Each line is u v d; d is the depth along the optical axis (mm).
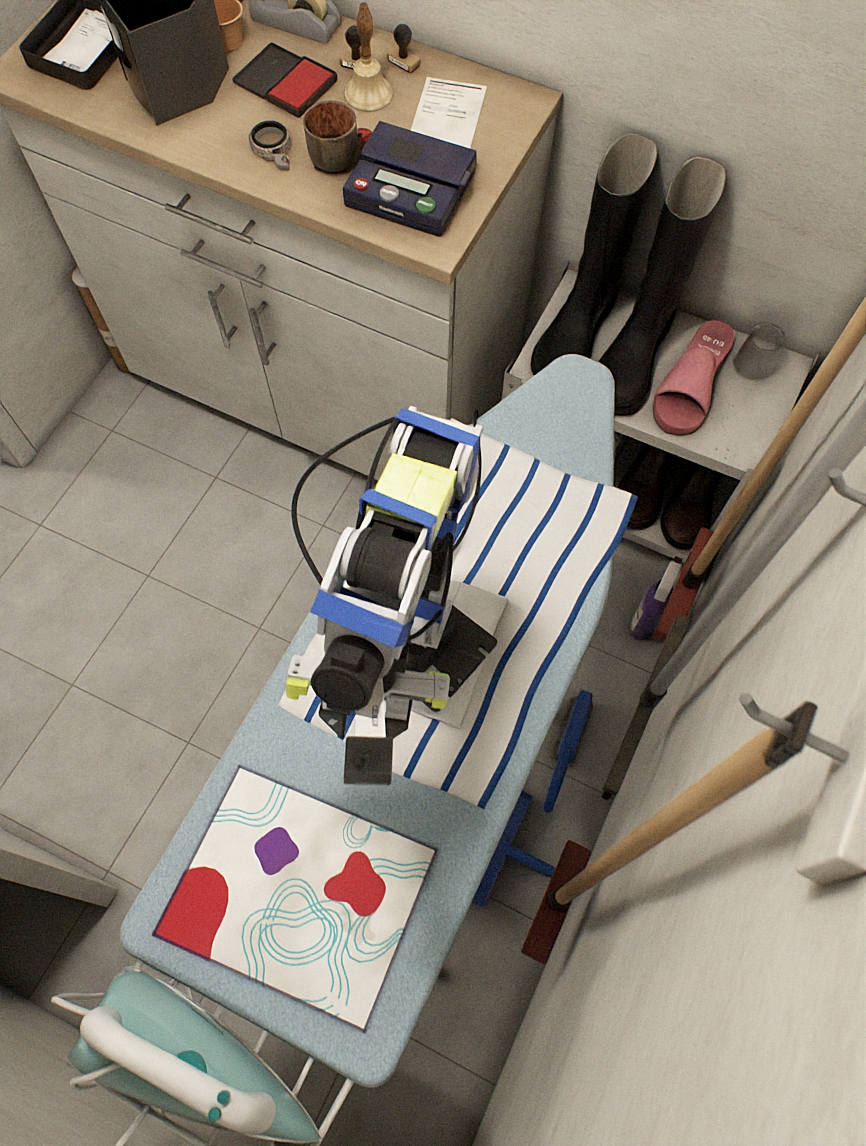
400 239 1560
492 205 1589
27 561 2314
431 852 1188
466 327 1779
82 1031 1020
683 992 792
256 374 2158
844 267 1738
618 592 2283
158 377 2413
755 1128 525
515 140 1645
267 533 2345
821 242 1715
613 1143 803
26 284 2147
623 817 1754
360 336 1832
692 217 1776
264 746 1244
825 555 1033
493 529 1371
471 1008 1922
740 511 1647
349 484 2401
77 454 2434
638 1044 866
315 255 1682
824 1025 494
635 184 1770
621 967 1113
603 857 1151
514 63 1689
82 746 2133
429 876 1179
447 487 925
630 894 1283
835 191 1620
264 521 2359
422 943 1149
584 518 1377
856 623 782
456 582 1326
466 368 1912
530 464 1413
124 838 2053
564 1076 1166
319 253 1672
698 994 746
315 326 1875
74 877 1762
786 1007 555
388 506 896
